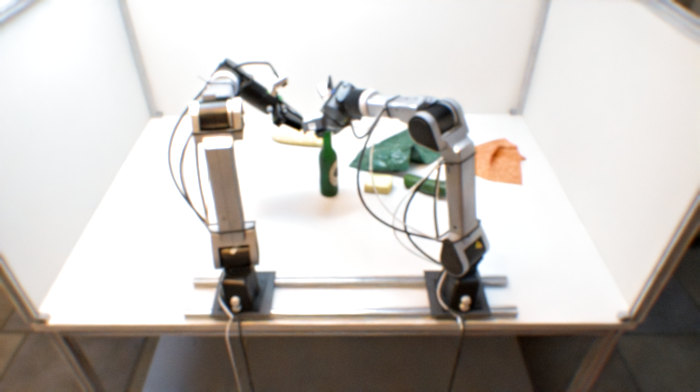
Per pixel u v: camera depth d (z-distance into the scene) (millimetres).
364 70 1658
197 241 1269
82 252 1243
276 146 1608
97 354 2012
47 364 1978
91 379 1251
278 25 1564
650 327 2083
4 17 970
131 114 1594
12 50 1022
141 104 1674
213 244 989
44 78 1131
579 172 1320
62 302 1120
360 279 1137
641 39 1043
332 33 1579
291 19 1551
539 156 1548
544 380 1901
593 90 1244
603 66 1195
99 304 1114
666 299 2197
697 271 2322
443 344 1765
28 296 1039
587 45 1273
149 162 1545
